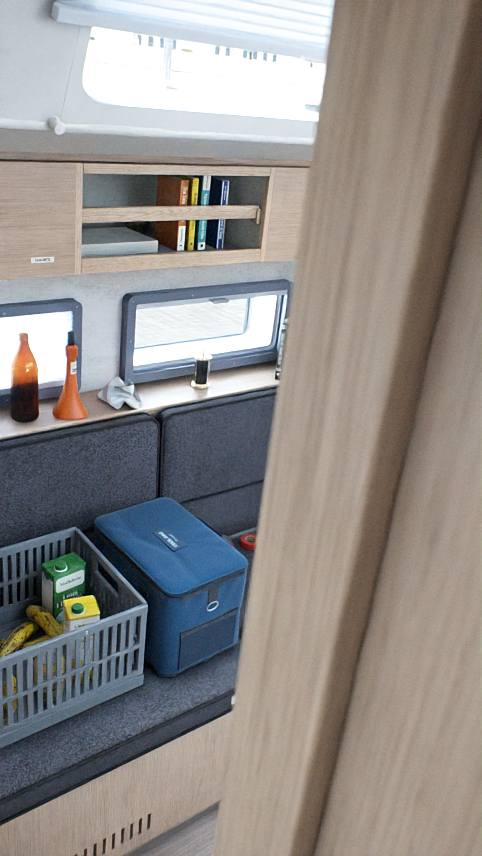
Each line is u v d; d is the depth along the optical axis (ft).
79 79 3.877
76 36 3.698
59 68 3.773
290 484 0.722
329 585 0.702
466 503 0.615
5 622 6.096
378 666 0.736
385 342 0.593
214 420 7.136
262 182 6.445
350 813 0.815
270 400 7.515
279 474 0.733
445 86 0.510
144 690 5.676
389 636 0.716
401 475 0.667
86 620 5.377
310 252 0.643
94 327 6.976
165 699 5.624
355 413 0.634
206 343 8.347
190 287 7.428
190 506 7.356
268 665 0.809
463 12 0.490
